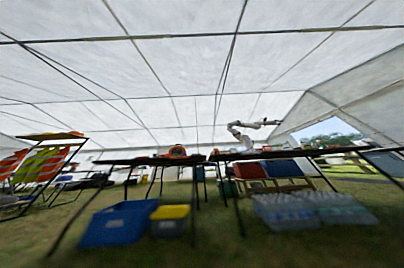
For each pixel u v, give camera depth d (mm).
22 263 501
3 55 1358
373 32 1316
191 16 1043
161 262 463
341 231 587
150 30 1151
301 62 1770
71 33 1141
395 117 1584
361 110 1907
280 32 1213
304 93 2893
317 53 1596
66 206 1383
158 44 1318
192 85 2328
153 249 542
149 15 1014
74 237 674
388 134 1656
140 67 1688
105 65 1613
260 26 1175
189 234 649
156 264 455
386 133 1673
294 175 1482
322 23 1176
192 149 4591
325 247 494
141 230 664
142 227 677
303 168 3127
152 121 3548
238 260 442
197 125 3835
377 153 2219
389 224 636
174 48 1388
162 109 3149
